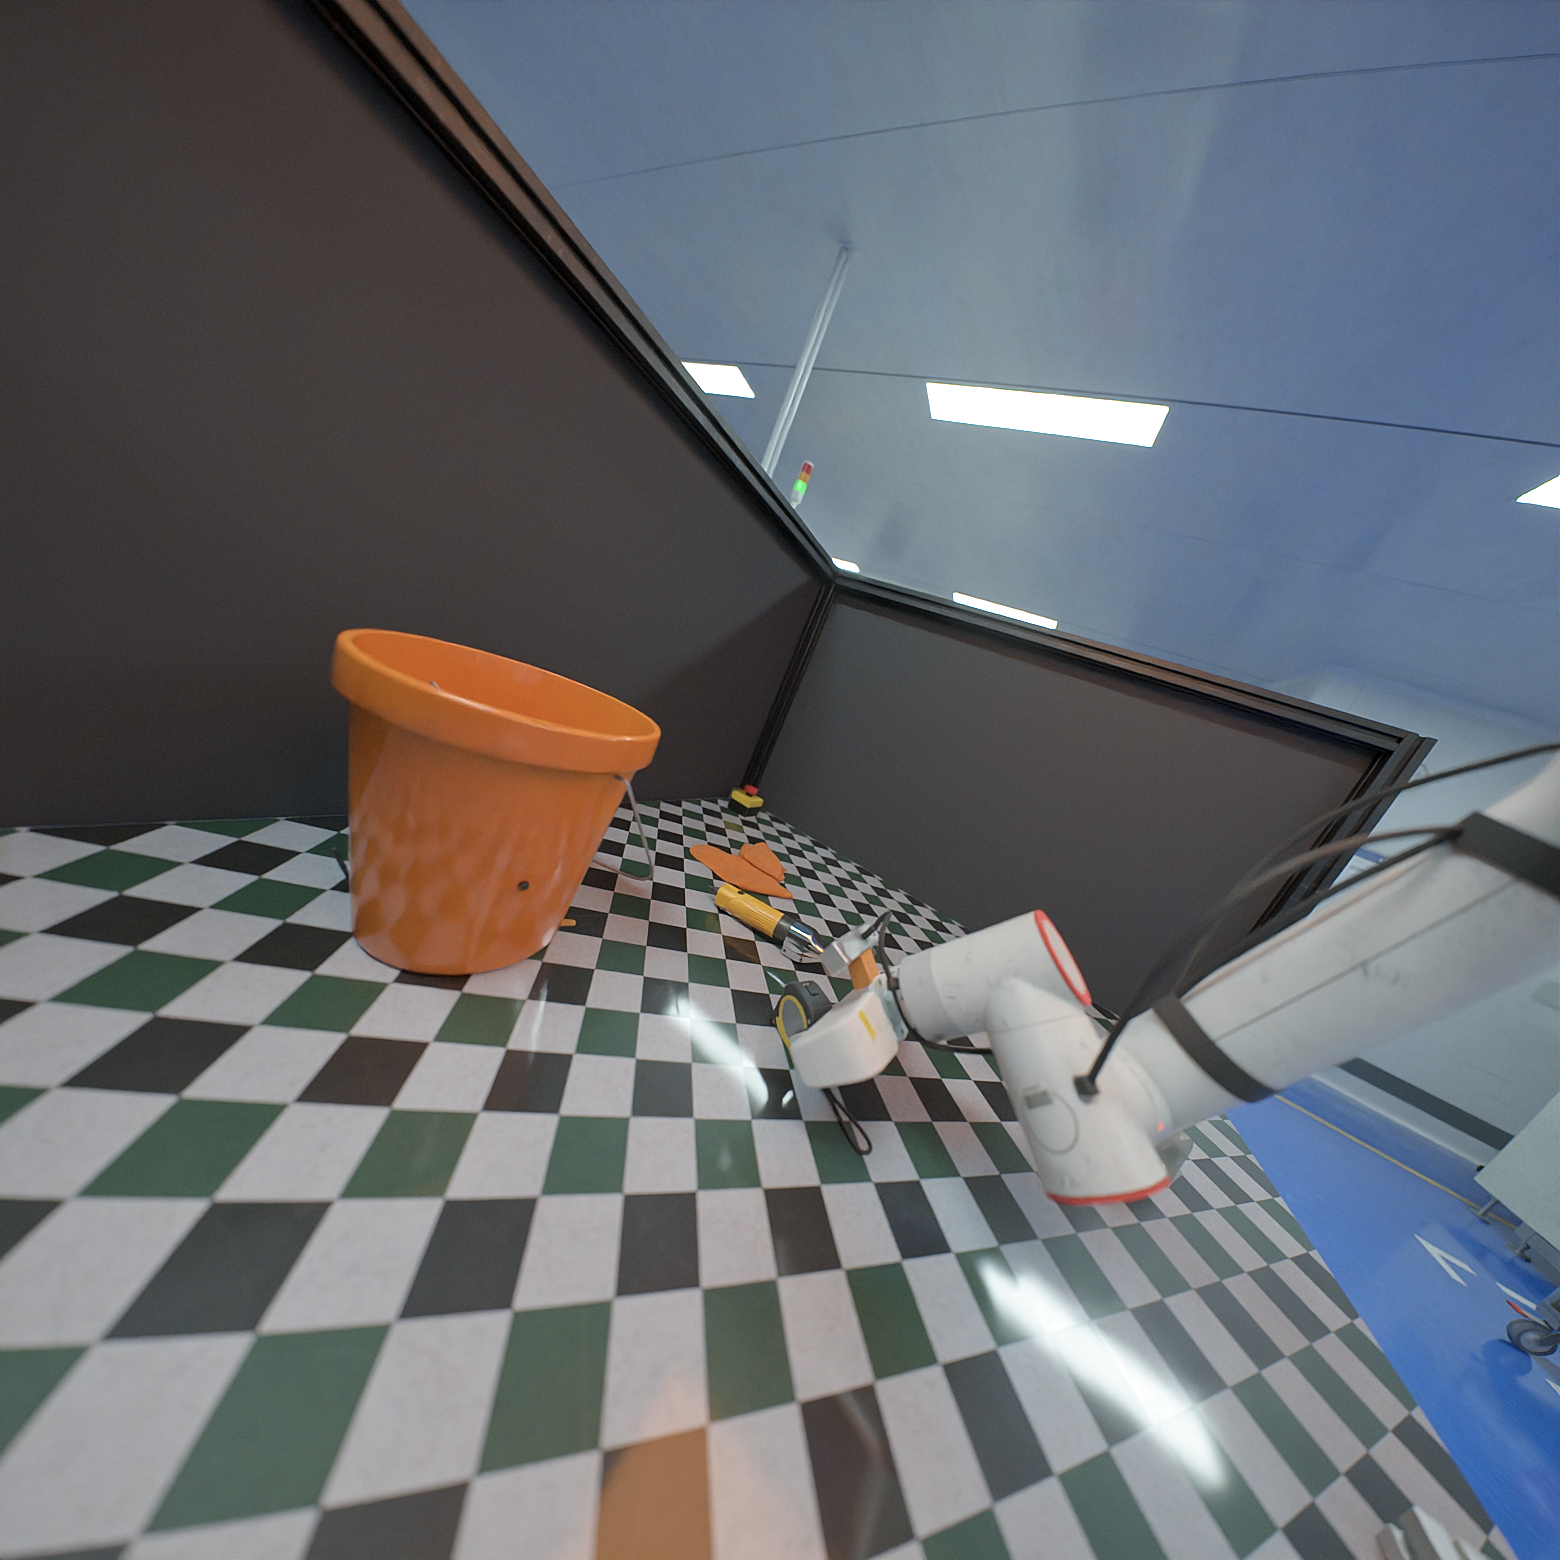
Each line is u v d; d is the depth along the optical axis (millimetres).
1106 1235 410
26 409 279
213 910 357
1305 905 281
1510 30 779
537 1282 238
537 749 319
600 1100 346
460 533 508
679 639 865
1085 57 1051
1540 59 791
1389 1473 300
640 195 1900
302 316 354
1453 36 813
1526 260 1041
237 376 341
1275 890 817
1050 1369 291
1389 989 247
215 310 320
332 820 519
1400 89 899
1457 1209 2173
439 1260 230
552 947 477
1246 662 3649
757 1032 482
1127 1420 279
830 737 1232
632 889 647
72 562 318
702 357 2812
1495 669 2448
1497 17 773
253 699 430
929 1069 537
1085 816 958
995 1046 335
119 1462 146
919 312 1909
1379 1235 1732
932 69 1182
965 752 1070
